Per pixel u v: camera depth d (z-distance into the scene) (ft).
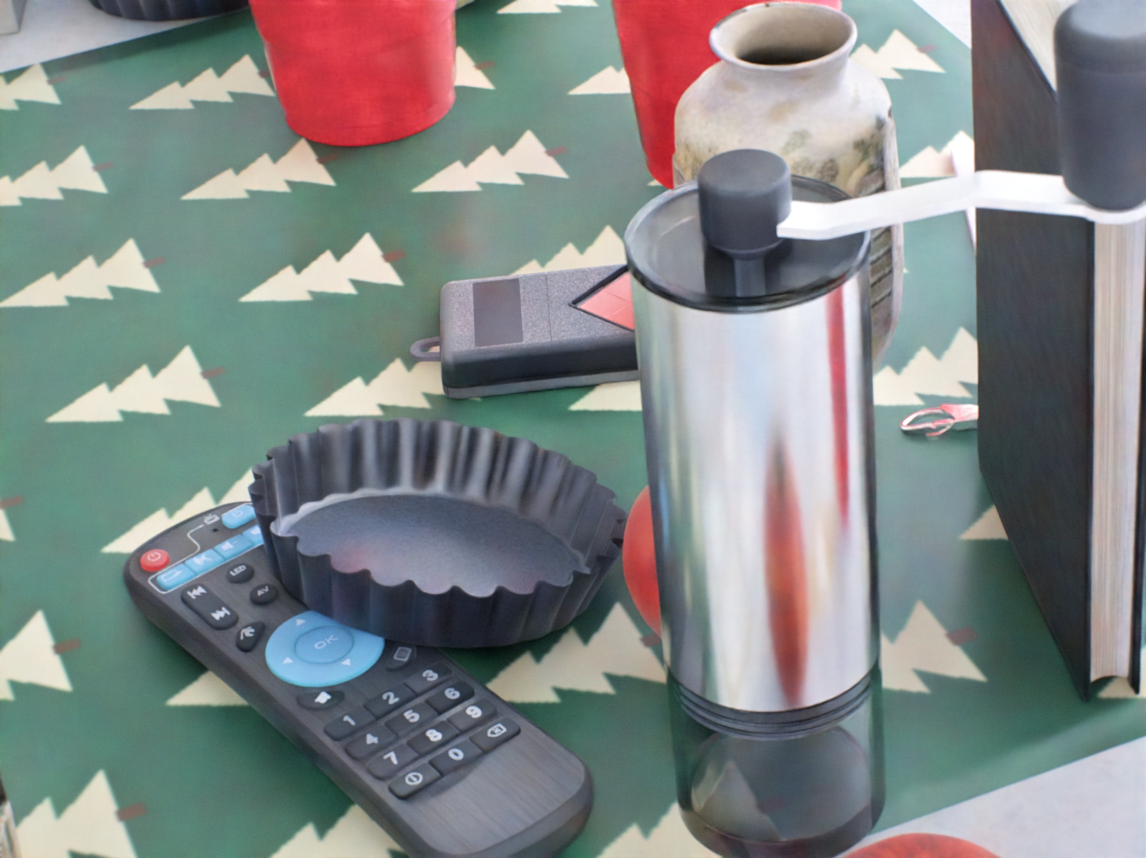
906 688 2.232
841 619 1.953
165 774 2.224
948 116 2.995
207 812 2.182
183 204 2.981
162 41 3.310
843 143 2.163
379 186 2.977
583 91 3.114
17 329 2.801
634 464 2.517
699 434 1.854
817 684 1.973
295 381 2.678
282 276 2.841
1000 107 2.139
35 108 3.195
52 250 2.925
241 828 2.164
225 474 2.560
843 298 1.810
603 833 2.124
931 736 2.182
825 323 1.808
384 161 3.021
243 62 3.246
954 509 2.421
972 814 2.107
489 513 2.457
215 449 2.595
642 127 2.896
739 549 1.899
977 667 2.245
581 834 2.125
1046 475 2.190
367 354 2.706
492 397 2.626
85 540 2.494
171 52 3.283
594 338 2.601
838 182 2.174
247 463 2.571
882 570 2.359
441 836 2.053
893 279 2.262
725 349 1.804
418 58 3.005
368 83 2.995
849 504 1.905
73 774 2.233
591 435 2.561
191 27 3.334
